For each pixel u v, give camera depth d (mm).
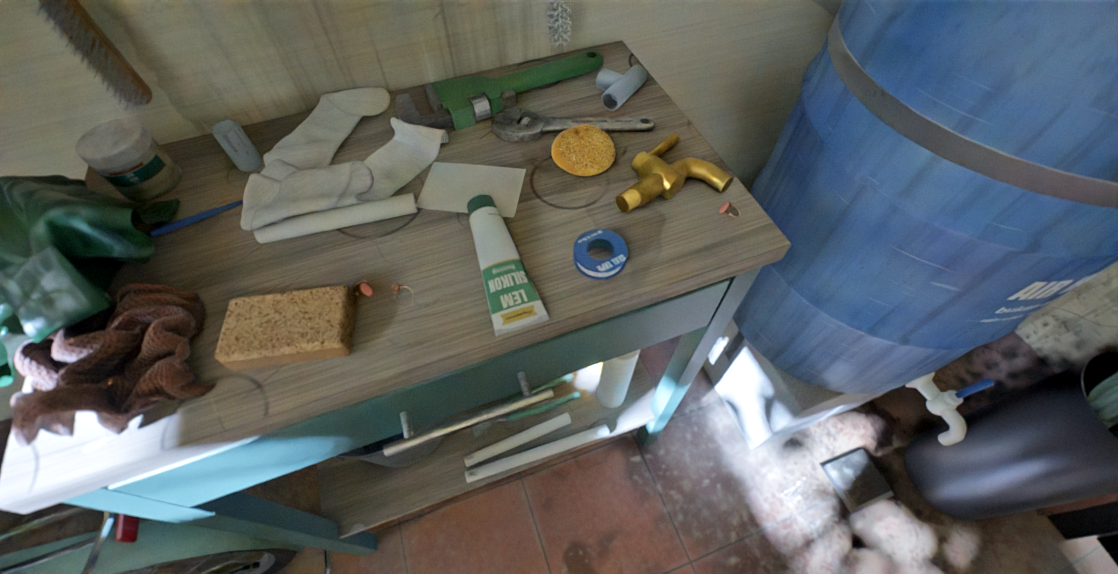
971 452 945
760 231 505
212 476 450
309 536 777
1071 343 910
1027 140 449
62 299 396
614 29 727
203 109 610
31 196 427
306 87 634
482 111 598
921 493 1091
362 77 651
